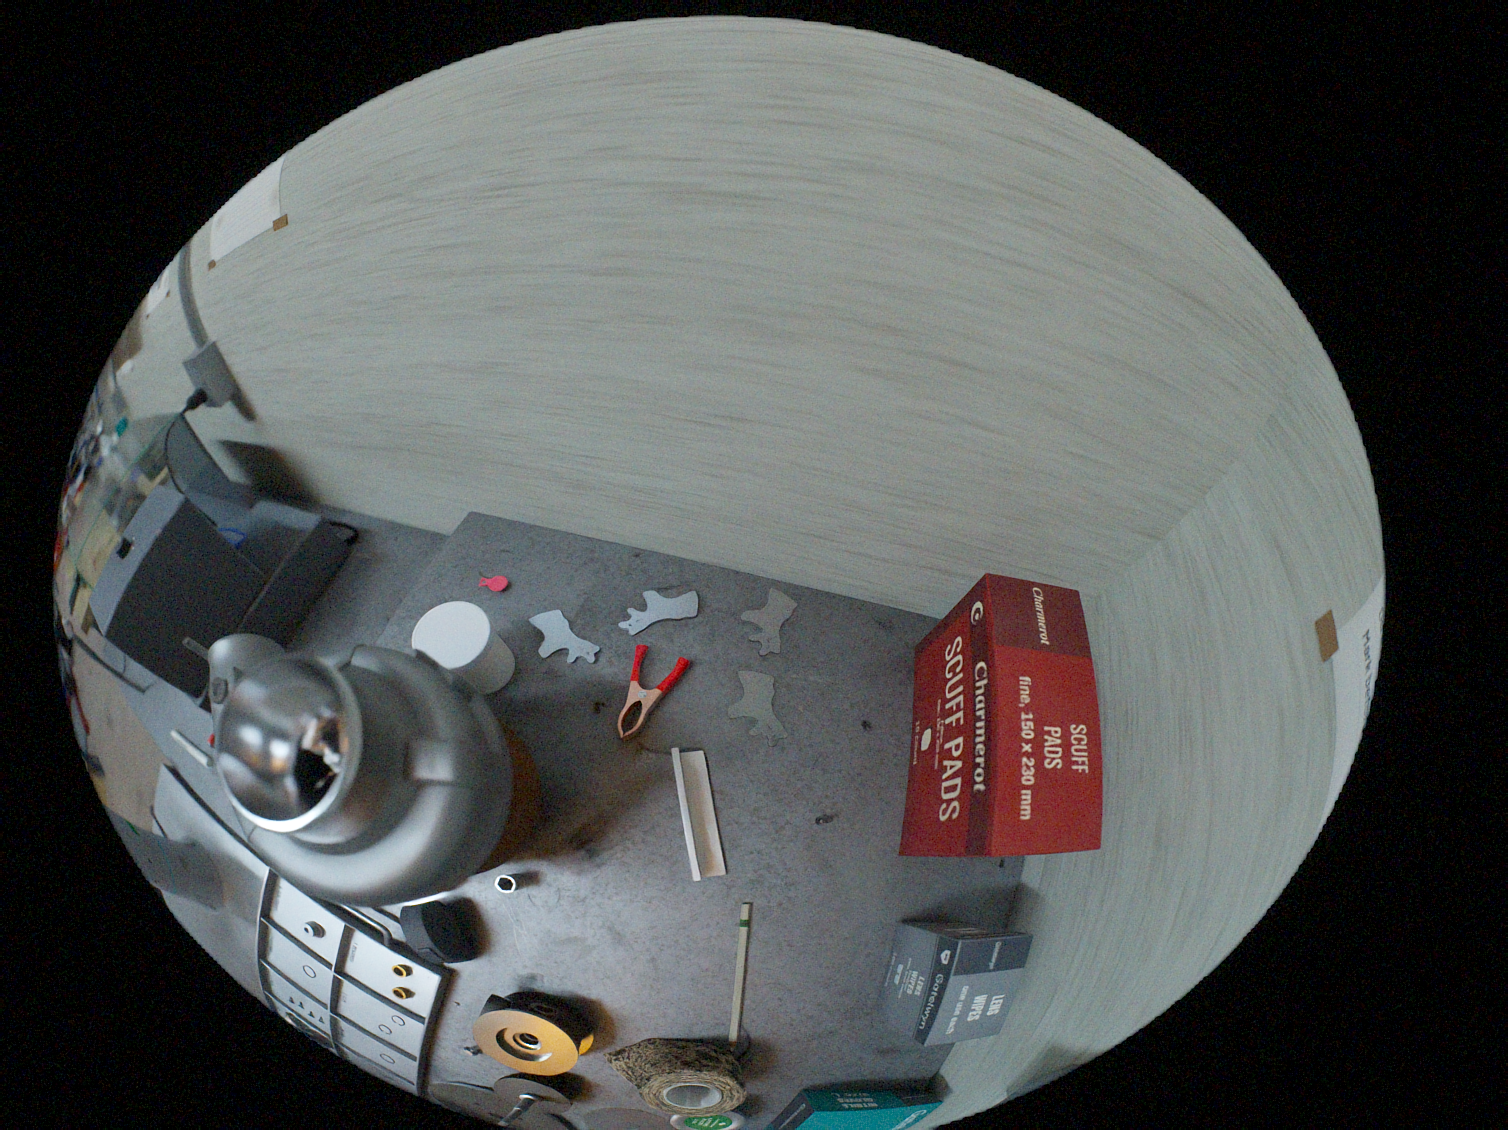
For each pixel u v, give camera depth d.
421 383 0.421
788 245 0.241
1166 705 0.280
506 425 0.454
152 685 0.474
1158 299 0.176
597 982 0.296
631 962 0.310
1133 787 0.280
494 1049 0.201
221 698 0.202
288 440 0.577
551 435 0.453
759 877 0.362
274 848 0.166
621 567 0.539
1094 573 0.407
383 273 0.297
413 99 0.117
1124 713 0.331
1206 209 0.077
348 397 0.460
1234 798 0.168
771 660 0.483
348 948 0.268
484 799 0.225
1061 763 0.272
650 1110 0.196
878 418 0.344
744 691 0.459
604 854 0.368
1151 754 0.276
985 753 0.294
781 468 0.419
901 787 0.411
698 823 0.384
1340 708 0.094
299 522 0.565
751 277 0.268
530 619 0.492
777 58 0.111
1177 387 0.221
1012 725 0.289
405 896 0.178
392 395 0.445
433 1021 0.234
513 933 0.316
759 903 0.348
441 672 0.284
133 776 0.878
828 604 0.522
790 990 0.298
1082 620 0.339
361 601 0.608
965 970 0.220
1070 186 0.139
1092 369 0.244
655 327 0.321
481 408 0.439
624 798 0.399
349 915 0.295
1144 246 0.148
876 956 0.316
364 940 0.279
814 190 0.202
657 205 0.230
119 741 0.939
